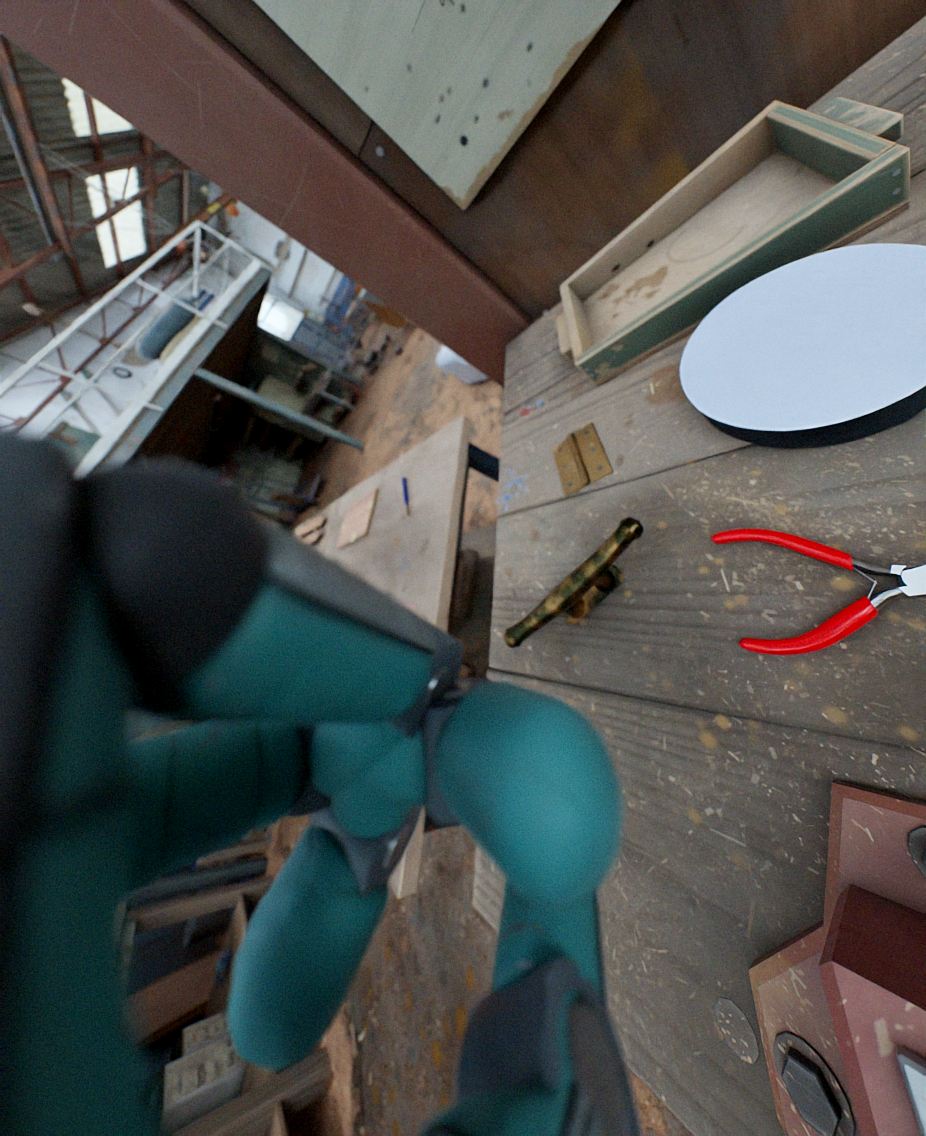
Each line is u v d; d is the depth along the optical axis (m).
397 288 0.550
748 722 0.181
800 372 0.202
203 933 2.070
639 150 0.381
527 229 0.475
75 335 7.303
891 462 0.178
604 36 0.309
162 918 1.611
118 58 0.333
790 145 0.280
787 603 0.188
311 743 0.059
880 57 0.270
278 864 1.980
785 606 0.188
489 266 0.530
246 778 0.051
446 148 0.385
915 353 0.164
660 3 0.287
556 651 0.293
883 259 0.190
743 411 0.220
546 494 0.384
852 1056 0.083
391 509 0.888
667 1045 0.153
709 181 0.334
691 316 0.300
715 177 0.331
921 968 0.090
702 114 0.348
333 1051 1.142
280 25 0.310
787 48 0.300
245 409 7.824
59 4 0.302
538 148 0.391
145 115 0.374
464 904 1.022
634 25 0.301
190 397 4.142
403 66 0.328
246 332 5.377
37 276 6.325
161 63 0.335
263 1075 1.106
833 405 0.183
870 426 0.181
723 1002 0.146
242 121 0.373
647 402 0.325
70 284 7.051
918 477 0.167
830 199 0.215
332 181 0.420
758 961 0.139
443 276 0.523
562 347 0.411
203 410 4.946
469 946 0.956
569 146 0.386
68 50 0.330
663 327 0.312
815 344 0.202
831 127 0.233
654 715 0.217
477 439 2.213
